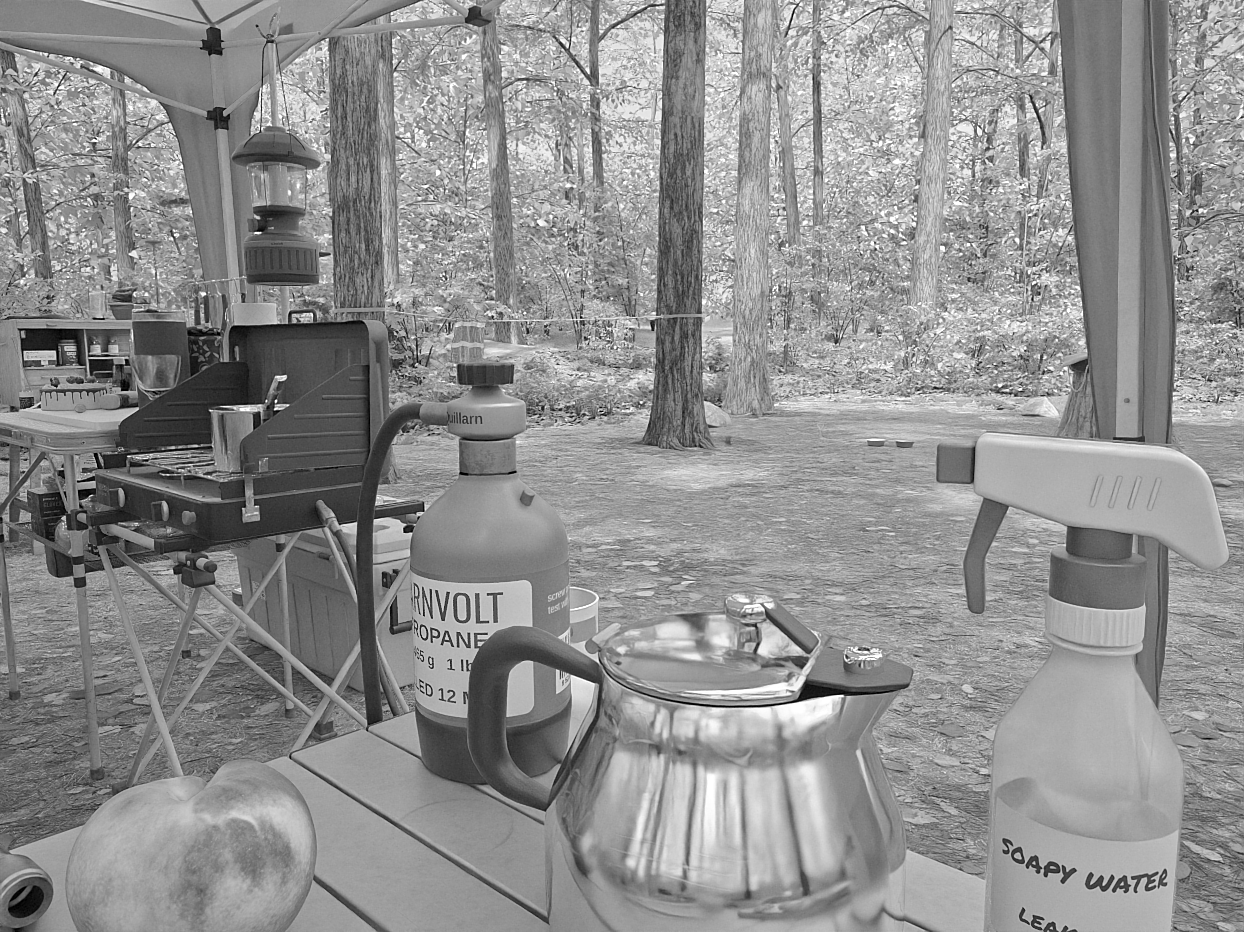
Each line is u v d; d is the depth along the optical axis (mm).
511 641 451
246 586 3021
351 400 1719
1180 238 30529
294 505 1643
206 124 3333
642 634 421
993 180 49466
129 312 4656
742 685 365
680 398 8556
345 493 1714
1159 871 328
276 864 372
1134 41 1323
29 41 2923
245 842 365
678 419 8560
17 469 4624
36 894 424
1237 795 1981
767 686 365
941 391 17314
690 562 4112
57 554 2657
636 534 4731
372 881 451
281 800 389
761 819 354
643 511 5377
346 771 568
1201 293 20989
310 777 560
